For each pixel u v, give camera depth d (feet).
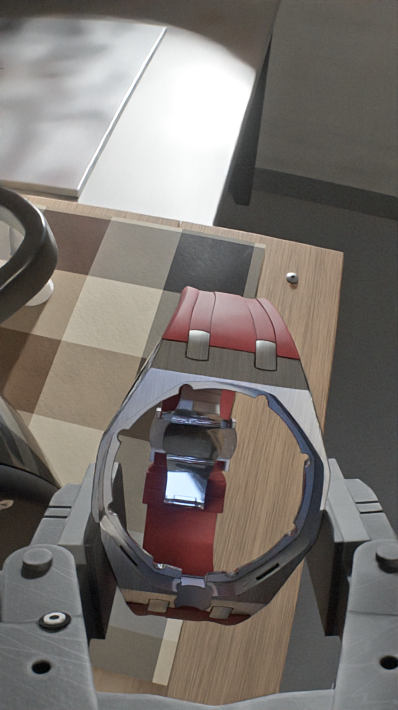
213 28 2.563
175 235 1.600
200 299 0.405
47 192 1.951
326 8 4.005
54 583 0.287
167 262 1.551
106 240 1.585
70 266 1.537
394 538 0.345
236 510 1.228
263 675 1.052
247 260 1.562
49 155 2.000
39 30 2.481
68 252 1.561
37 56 2.353
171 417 0.552
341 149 5.159
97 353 1.405
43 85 2.230
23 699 0.189
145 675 1.041
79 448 1.281
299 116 4.964
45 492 0.741
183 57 2.414
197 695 1.029
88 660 0.212
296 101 4.836
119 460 1.271
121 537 0.372
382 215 5.684
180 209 1.926
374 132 4.902
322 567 0.359
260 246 1.588
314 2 3.986
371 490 0.406
